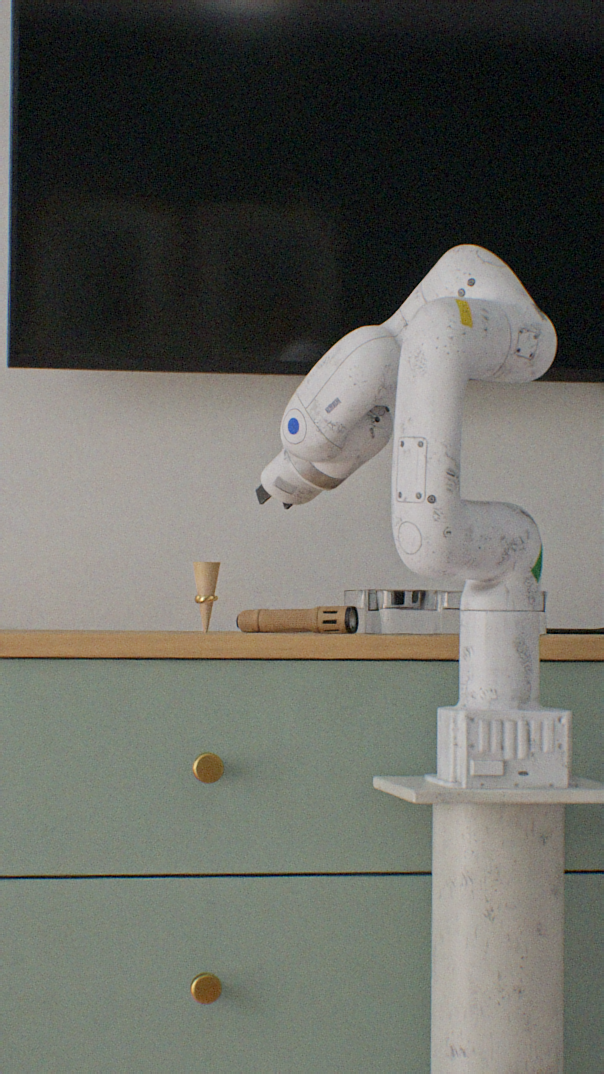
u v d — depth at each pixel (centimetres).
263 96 302.1
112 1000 257.7
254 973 260.4
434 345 242.4
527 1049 245.8
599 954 267.0
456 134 306.2
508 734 244.8
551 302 307.8
